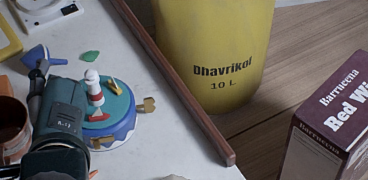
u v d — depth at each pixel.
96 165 0.844
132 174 0.836
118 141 0.846
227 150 0.823
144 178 0.832
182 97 0.884
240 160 1.052
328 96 0.844
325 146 0.821
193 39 0.953
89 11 1.013
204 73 0.991
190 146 0.861
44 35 0.982
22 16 0.991
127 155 0.853
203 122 0.851
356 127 0.815
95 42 0.974
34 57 0.901
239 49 0.968
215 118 1.103
